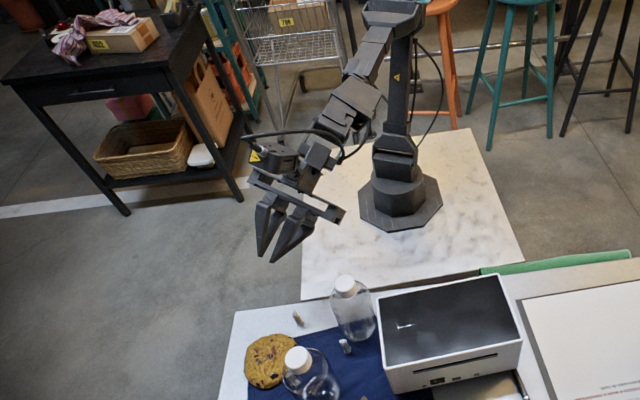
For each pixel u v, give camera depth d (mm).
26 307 1689
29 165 2316
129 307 1665
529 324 671
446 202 1009
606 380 606
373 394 613
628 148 2136
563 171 2050
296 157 528
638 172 2016
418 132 2323
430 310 589
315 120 597
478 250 908
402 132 888
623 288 704
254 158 505
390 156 920
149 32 1544
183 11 1682
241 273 1746
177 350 1531
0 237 1959
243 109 2388
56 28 1682
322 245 941
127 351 1538
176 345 1544
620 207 1874
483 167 1085
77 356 1535
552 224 1831
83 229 1965
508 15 1754
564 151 2148
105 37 1472
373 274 881
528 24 2029
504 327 562
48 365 1516
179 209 2019
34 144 2448
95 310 1663
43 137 2490
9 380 1483
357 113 655
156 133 1984
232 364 657
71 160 2324
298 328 692
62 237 1938
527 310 686
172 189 2117
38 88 1489
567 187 1976
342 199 1035
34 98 1515
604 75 2602
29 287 1756
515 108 2423
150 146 1994
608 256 784
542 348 642
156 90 1552
